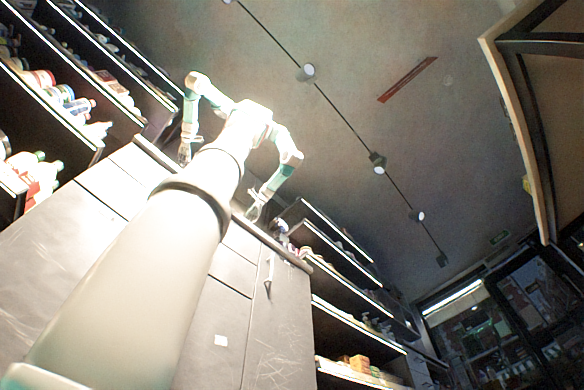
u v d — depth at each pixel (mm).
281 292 831
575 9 358
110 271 213
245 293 701
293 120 2238
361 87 2073
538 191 658
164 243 272
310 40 1861
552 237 750
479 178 2582
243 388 484
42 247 344
